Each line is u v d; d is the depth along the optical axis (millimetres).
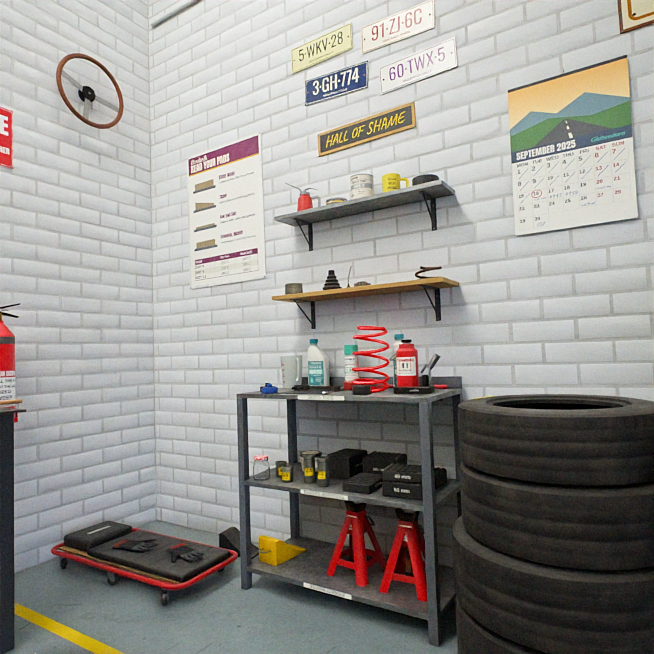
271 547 2160
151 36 3247
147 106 3224
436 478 1926
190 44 3046
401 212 2266
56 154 2692
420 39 2237
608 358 1813
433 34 2204
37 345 2551
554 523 1269
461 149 2124
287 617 1908
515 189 1989
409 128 2248
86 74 2868
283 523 2580
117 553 2302
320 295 2261
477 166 2085
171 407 3058
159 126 3181
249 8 2793
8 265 2453
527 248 1971
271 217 2671
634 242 1779
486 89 2073
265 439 2657
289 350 2588
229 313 2818
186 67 3059
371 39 2365
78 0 2853
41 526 2516
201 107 2981
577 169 1870
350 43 2427
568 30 1912
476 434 1457
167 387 3082
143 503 3030
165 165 3142
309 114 2554
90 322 2803
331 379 2394
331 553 2256
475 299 2076
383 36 2331
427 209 2201
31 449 2496
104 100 2898
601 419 1265
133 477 2981
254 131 2751
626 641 1206
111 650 1731
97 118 2912
